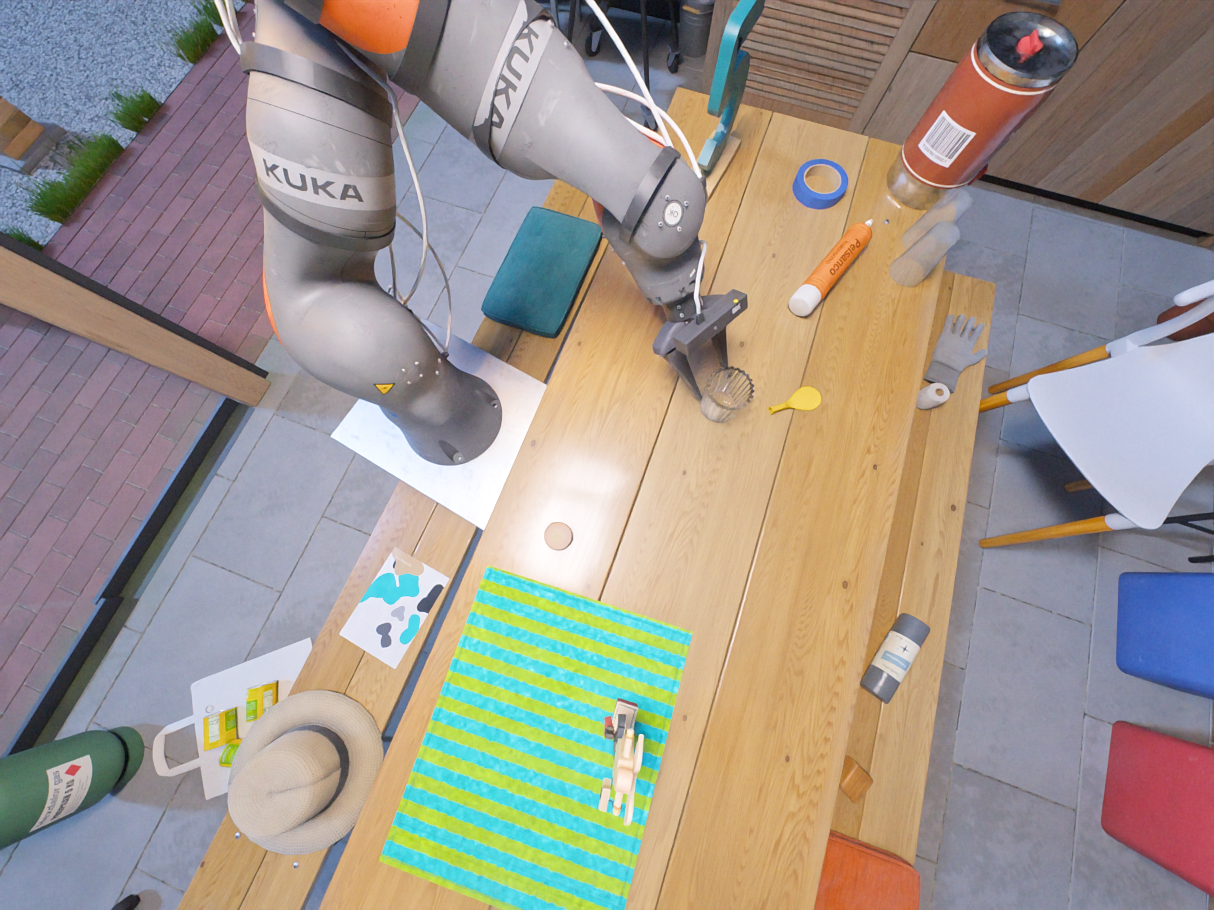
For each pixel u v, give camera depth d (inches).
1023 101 25.60
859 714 35.43
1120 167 61.89
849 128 69.47
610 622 26.17
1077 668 52.97
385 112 16.97
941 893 47.35
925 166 30.85
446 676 25.49
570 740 24.58
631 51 80.09
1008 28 25.75
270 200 16.72
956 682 52.69
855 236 31.01
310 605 55.64
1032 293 66.34
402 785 24.22
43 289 38.72
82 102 78.02
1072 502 58.14
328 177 16.12
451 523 39.70
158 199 72.41
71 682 53.15
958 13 53.26
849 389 30.06
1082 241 68.67
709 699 25.20
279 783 31.19
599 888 22.81
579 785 24.02
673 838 23.49
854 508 27.96
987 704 52.06
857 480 28.42
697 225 18.70
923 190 32.19
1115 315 65.26
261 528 58.21
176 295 67.62
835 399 29.88
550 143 16.01
